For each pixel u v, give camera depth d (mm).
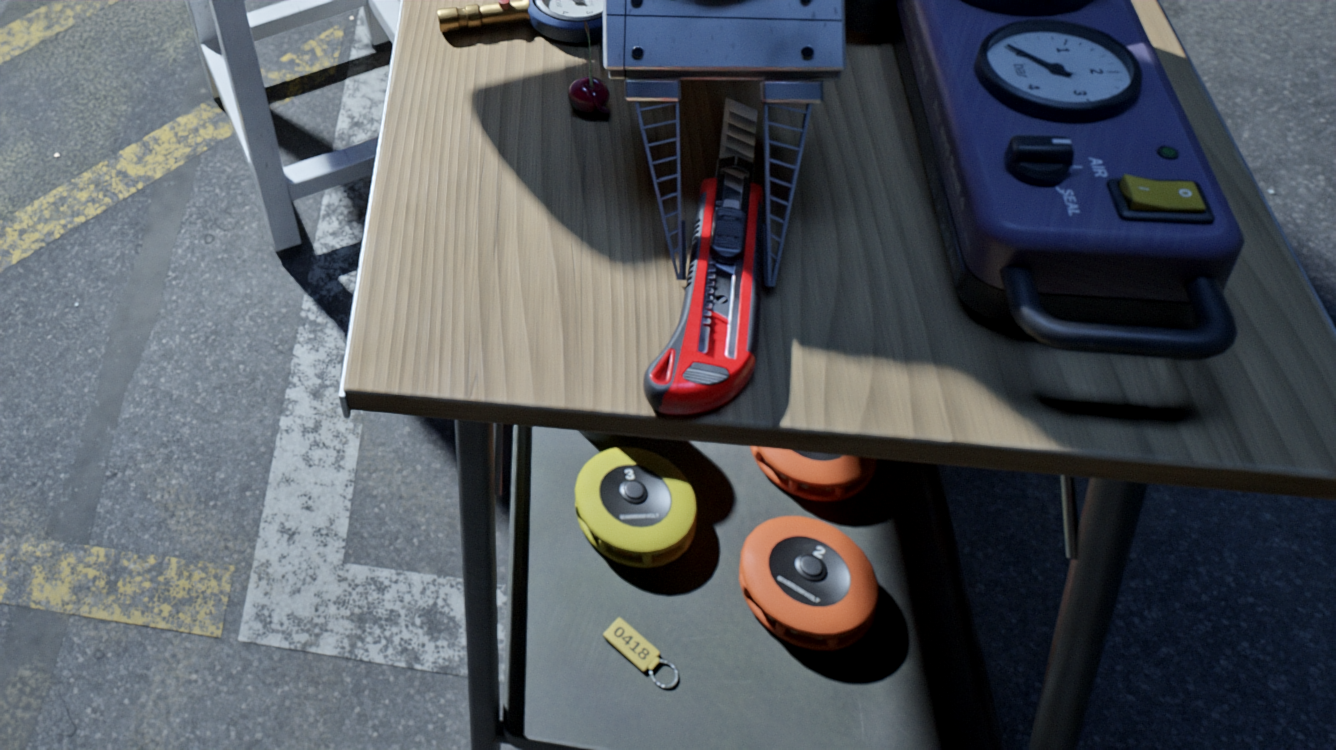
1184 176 590
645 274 698
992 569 1235
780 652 1006
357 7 1960
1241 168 664
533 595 1084
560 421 653
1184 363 592
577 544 1109
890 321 643
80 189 1939
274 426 1541
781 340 648
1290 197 1468
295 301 1681
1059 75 648
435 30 895
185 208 1859
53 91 2141
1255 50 1640
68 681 1357
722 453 1142
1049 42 666
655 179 687
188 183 1897
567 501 1141
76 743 1306
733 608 1039
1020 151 602
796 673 992
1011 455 583
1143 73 641
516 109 818
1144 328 558
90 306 1756
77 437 1594
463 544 880
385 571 1370
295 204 1815
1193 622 1162
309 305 1669
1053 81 646
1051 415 587
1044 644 1175
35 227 1898
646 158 761
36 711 1340
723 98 784
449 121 823
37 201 1941
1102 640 757
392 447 1483
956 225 637
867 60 781
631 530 1073
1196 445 563
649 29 684
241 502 1473
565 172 767
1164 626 1164
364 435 1504
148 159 1956
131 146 1988
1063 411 588
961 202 626
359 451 1489
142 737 1295
